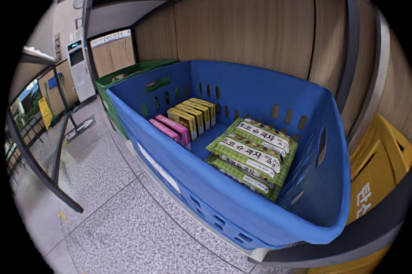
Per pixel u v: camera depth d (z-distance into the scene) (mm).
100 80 594
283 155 320
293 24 214
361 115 181
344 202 50
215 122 541
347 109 229
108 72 1578
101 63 1397
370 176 119
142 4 289
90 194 437
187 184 148
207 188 107
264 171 271
